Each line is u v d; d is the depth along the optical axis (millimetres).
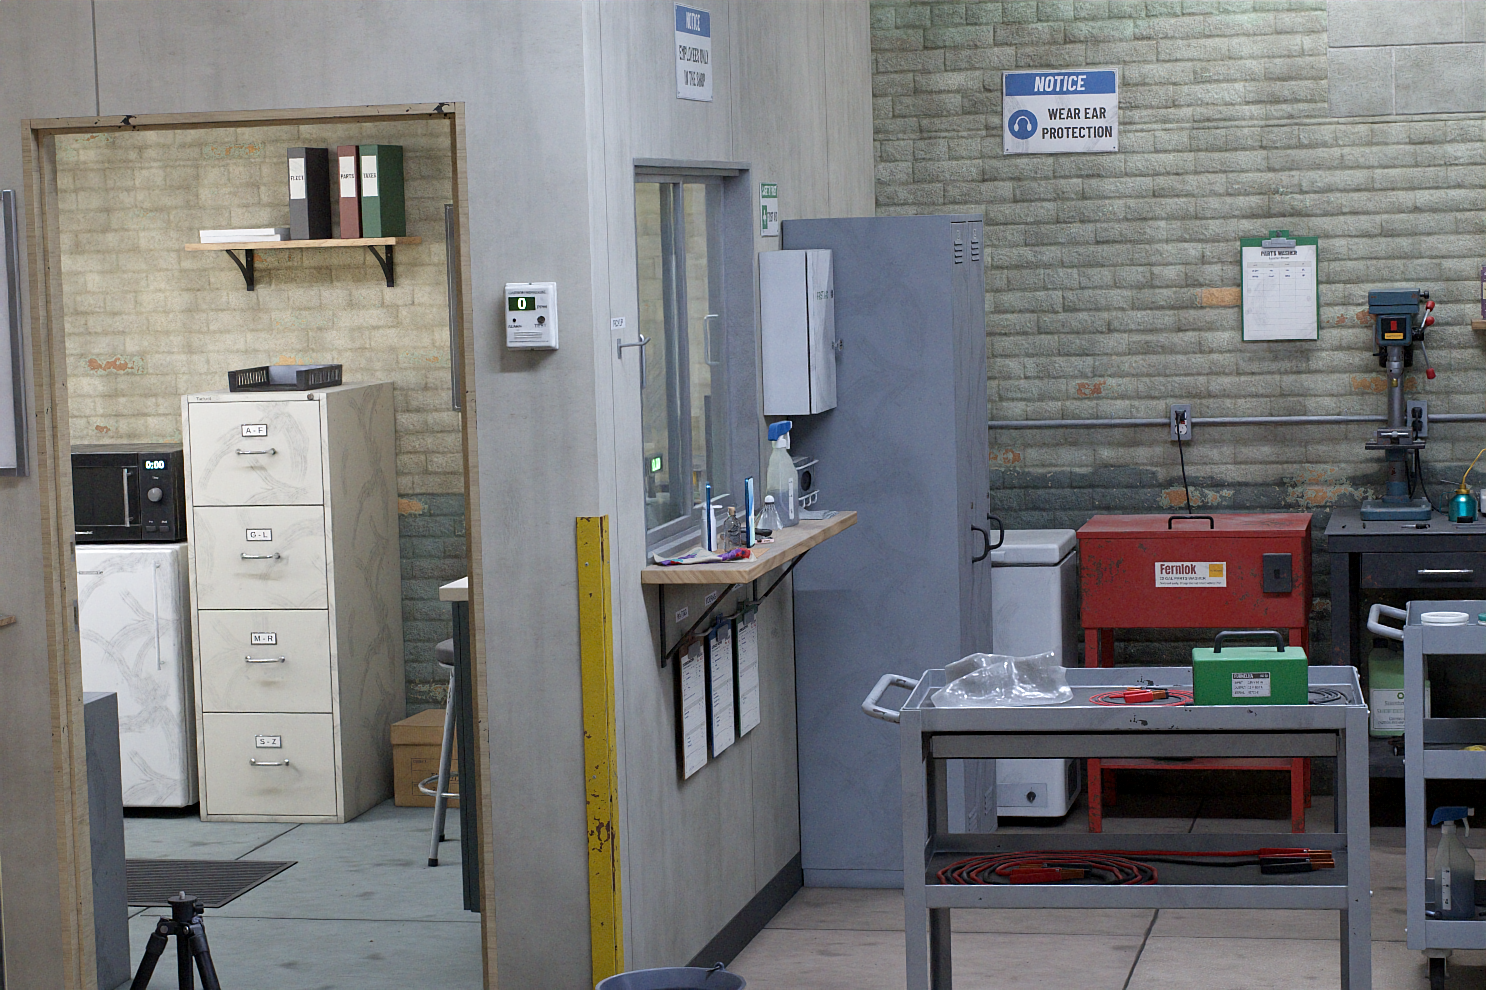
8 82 6807
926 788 6454
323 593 9627
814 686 8508
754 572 6946
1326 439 9541
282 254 10215
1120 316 9641
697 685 7340
